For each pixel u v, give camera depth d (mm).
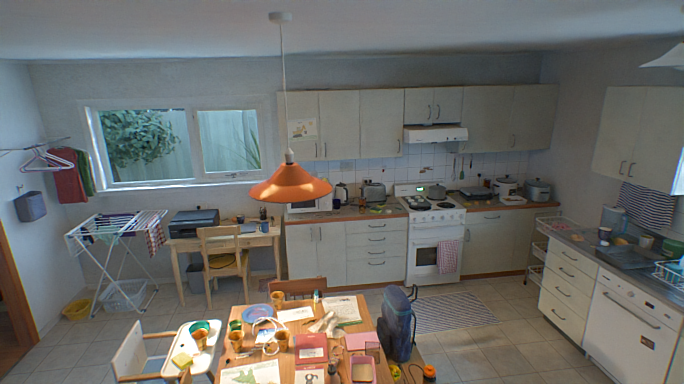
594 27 1896
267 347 2054
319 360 1939
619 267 2497
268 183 1414
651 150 2478
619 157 2722
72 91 3447
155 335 2177
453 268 3773
